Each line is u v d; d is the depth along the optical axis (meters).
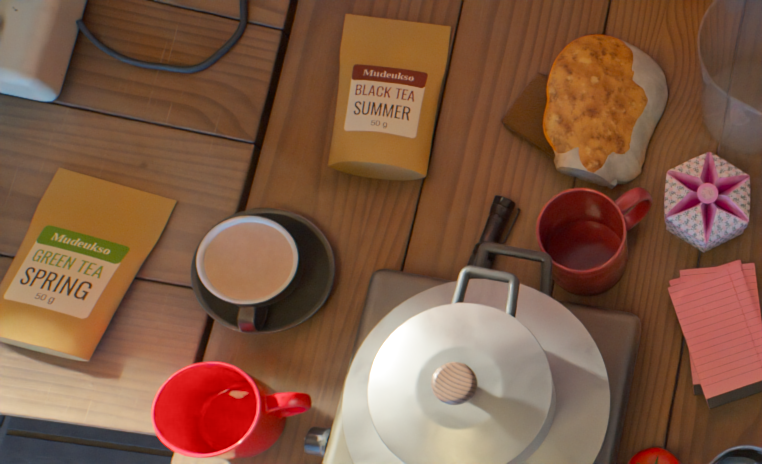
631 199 0.979
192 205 1.032
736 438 1.030
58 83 1.023
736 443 1.029
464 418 0.751
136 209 1.023
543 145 1.055
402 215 1.046
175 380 0.926
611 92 1.041
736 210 1.025
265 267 0.973
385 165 1.020
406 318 0.853
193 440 0.961
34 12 0.995
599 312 0.981
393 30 1.077
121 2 1.063
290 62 1.066
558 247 1.048
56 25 1.009
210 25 1.066
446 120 1.067
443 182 1.055
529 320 0.859
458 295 0.786
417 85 1.053
